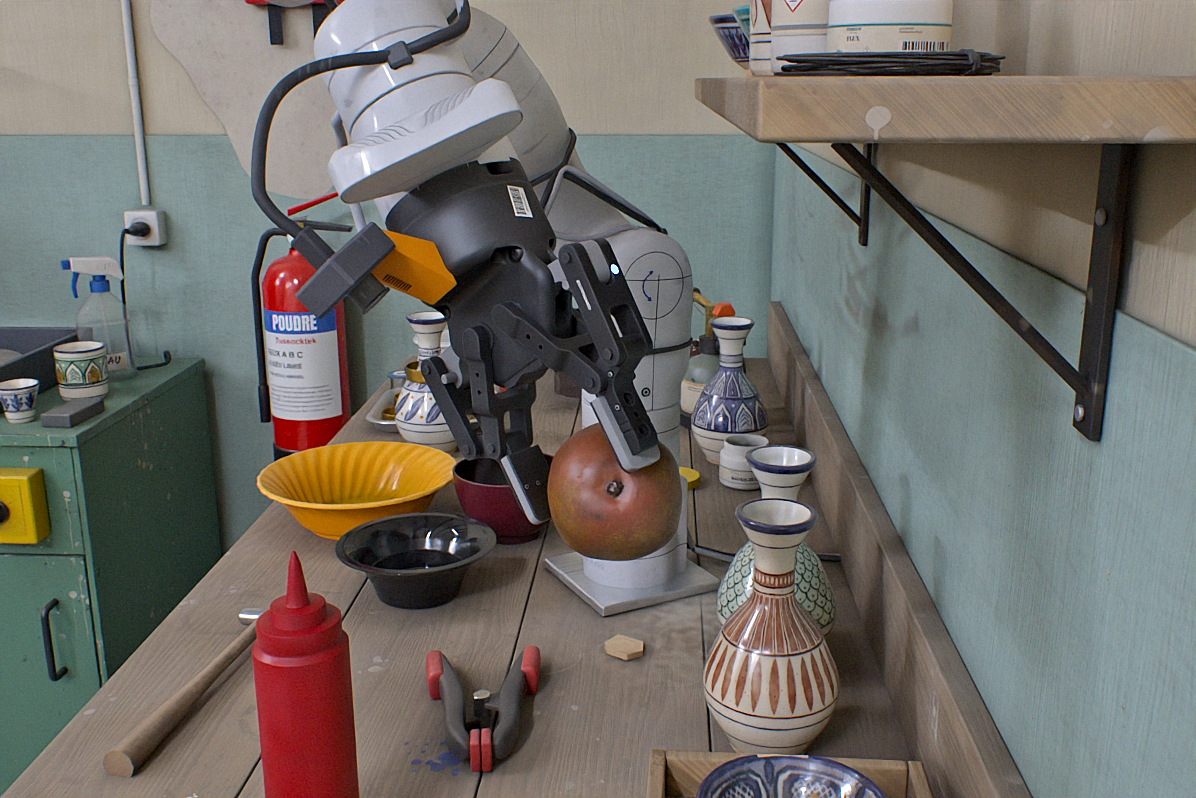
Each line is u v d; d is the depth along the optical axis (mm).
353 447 1359
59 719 1907
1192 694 438
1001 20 710
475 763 811
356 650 992
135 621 1981
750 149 2130
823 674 807
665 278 1017
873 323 1110
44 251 2243
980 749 665
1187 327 454
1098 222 514
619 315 540
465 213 547
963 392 775
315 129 2156
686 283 1033
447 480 1237
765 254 2179
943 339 832
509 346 567
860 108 392
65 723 1908
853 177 1237
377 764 827
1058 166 604
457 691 881
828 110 393
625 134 2138
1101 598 529
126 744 816
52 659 1835
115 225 2223
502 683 938
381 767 824
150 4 2117
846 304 1276
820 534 1243
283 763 669
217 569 1157
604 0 2078
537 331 543
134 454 1970
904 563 920
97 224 2224
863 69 469
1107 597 522
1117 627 510
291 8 2101
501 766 825
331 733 672
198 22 2116
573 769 821
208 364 2287
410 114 554
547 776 813
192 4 2108
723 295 2203
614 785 803
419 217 552
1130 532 497
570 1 2081
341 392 2161
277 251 2222
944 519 823
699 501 1341
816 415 1364
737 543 1219
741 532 1249
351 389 2287
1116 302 525
